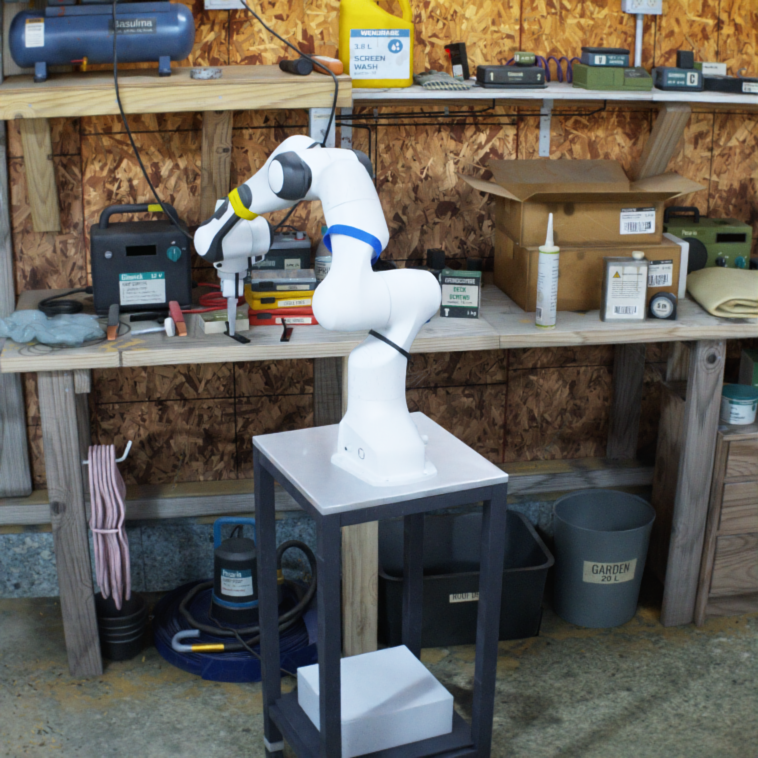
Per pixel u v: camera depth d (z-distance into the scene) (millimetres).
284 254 3393
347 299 2355
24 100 2924
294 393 3736
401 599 3375
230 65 3381
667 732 3057
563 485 3918
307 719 2753
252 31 3361
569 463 3951
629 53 3348
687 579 3523
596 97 3293
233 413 3721
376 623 3376
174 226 3245
